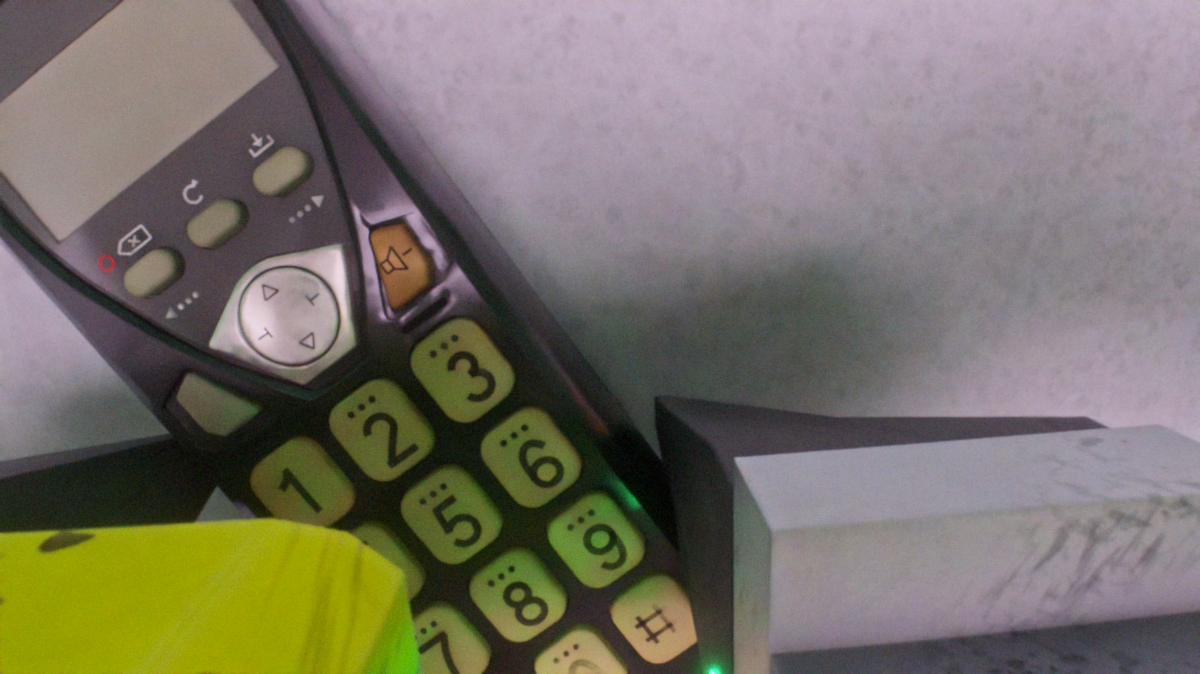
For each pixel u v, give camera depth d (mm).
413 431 89
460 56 113
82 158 84
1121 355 128
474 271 88
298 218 87
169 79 83
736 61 115
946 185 121
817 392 125
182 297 87
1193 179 123
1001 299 125
